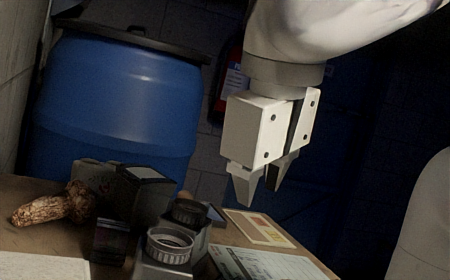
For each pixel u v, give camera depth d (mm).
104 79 990
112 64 991
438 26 2541
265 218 975
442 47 2584
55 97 1043
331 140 2645
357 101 2629
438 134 2732
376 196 2713
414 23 2492
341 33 294
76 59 1011
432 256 356
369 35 298
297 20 291
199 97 1142
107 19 2042
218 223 830
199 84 1137
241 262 683
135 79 994
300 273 696
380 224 2776
